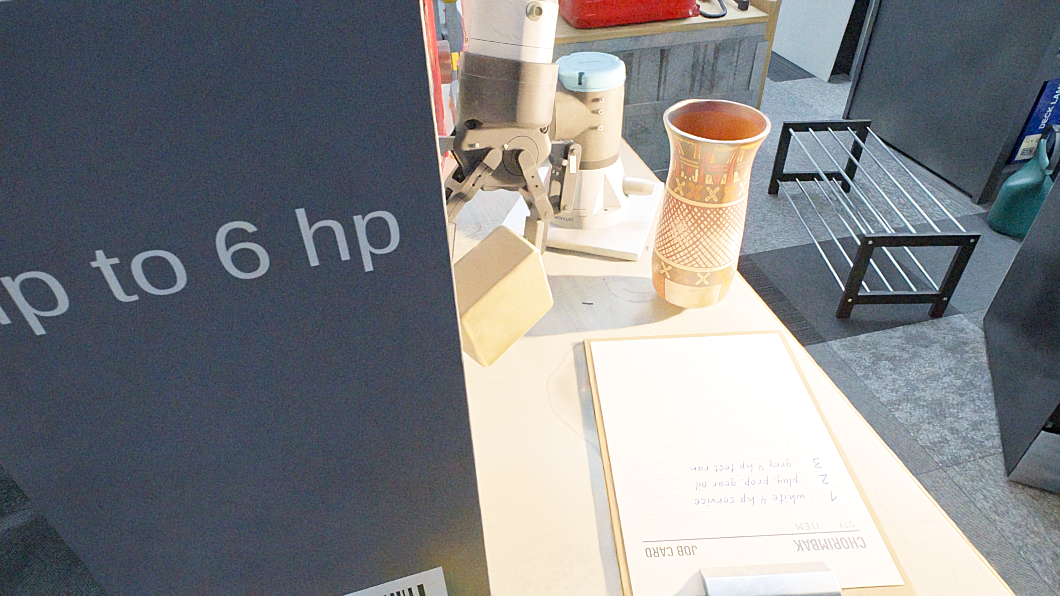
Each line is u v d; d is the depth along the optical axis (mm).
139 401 224
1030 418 1601
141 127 174
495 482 599
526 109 484
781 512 563
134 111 171
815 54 3822
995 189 2674
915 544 543
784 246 2495
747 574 511
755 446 618
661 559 532
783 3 4050
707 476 593
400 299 232
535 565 536
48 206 178
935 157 2864
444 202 214
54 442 223
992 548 1522
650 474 596
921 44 2832
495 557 542
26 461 224
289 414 247
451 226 522
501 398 680
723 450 615
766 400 663
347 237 211
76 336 203
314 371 239
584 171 868
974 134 2657
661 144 2228
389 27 178
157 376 220
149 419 230
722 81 2143
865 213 2664
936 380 1938
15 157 169
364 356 242
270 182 193
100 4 155
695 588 513
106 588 273
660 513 565
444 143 500
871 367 1986
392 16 176
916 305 2207
